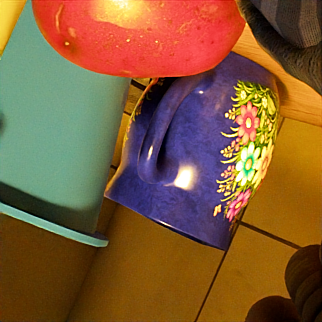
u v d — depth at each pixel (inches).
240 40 22.38
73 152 17.61
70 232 17.39
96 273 38.21
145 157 22.07
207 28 13.22
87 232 18.28
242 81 23.85
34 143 17.10
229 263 32.23
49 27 13.71
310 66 10.73
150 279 35.32
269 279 30.45
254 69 24.22
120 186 24.20
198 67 13.83
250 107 23.79
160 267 35.11
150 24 13.03
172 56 13.45
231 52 24.25
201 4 13.04
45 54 17.07
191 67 13.77
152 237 36.16
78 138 17.65
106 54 13.53
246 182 24.06
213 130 23.40
